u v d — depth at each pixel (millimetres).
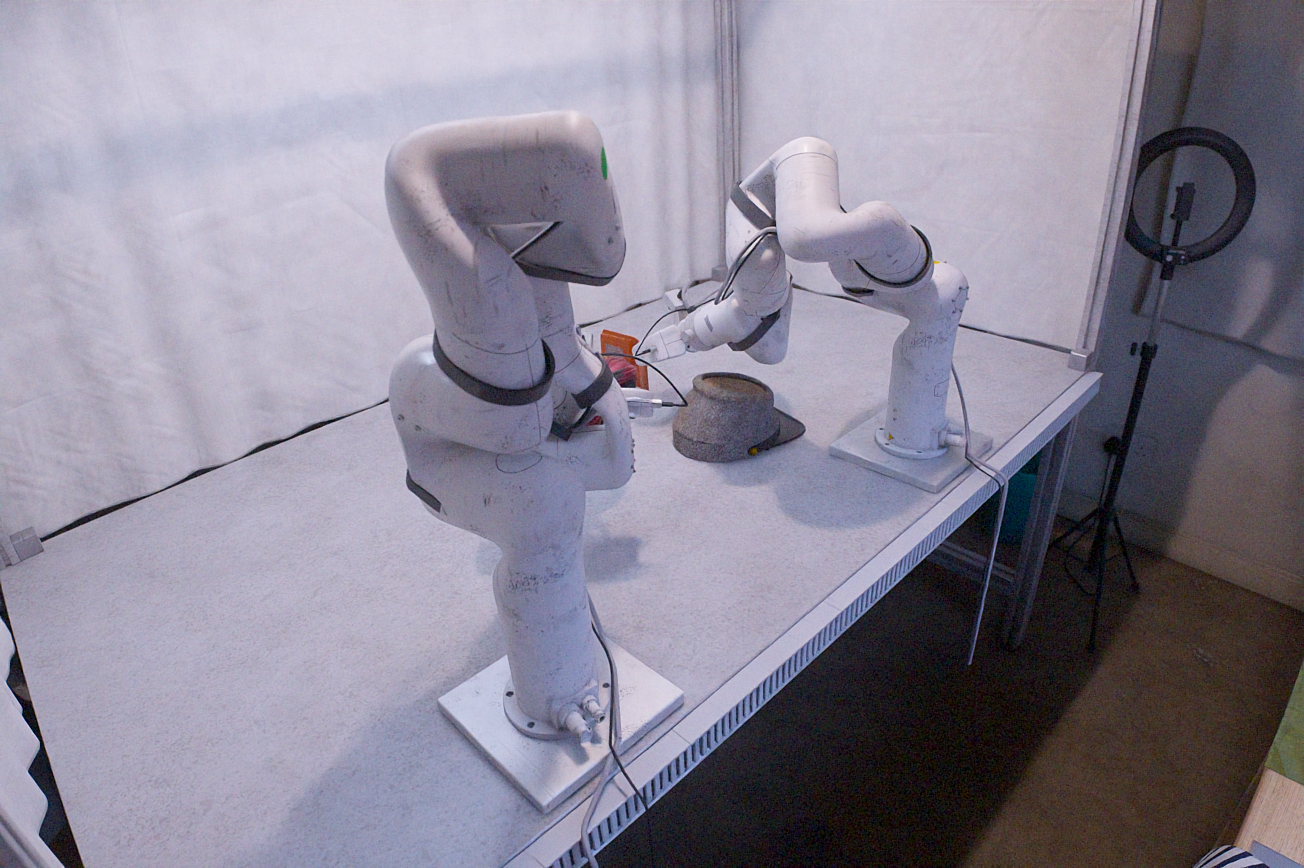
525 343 633
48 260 1139
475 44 1535
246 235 1352
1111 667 1959
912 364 1229
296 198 1390
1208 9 1677
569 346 786
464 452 744
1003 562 2361
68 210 1132
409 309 1646
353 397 1598
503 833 754
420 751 847
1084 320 1585
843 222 969
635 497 1269
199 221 1292
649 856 1597
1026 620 1994
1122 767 1693
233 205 1316
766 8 1871
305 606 1072
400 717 890
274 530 1242
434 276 589
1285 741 852
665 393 1607
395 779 815
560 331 769
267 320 1430
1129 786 1648
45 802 780
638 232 2022
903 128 1751
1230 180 1787
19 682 1540
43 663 983
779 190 1020
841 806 1673
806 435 1419
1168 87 1855
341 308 1515
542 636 775
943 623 2148
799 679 2001
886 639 2108
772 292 1157
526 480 701
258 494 1343
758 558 1113
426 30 1459
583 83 1743
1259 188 1749
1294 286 1765
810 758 1788
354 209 1475
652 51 1843
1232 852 734
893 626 2150
